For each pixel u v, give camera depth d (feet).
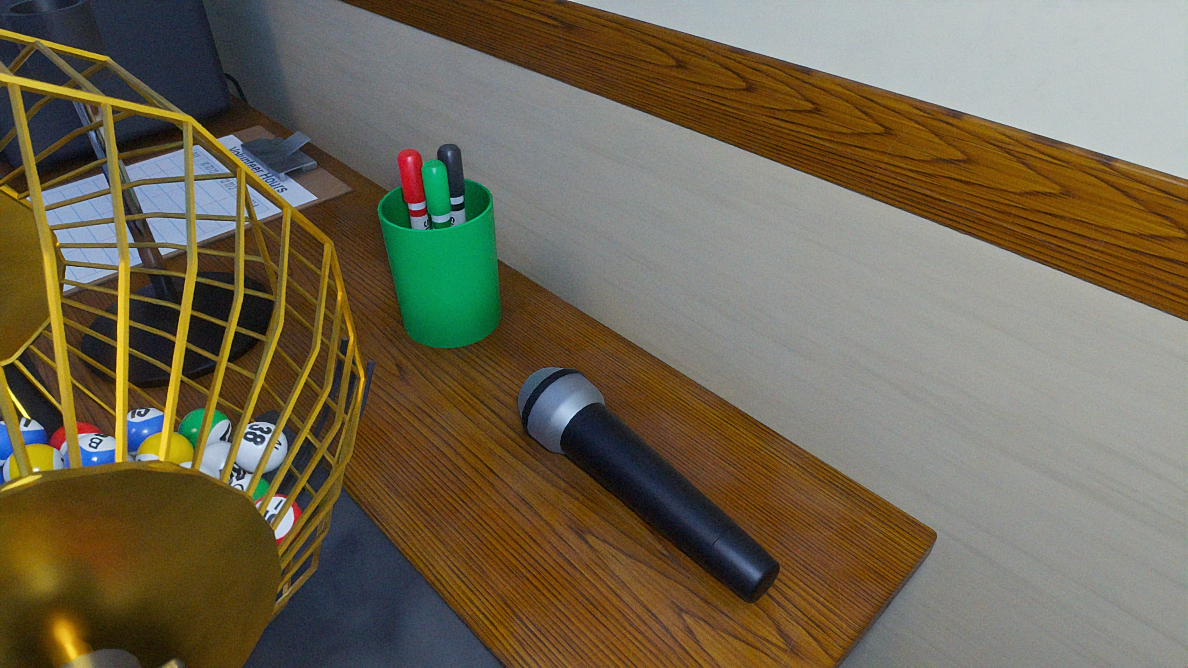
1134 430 1.205
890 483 1.651
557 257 2.224
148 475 0.523
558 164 2.023
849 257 1.471
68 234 2.230
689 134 1.634
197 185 2.474
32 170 0.525
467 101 2.209
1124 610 1.359
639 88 1.655
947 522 1.580
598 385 1.699
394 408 1.644
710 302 1.823
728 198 1.634
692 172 1.678
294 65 3.007
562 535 1.377
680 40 1.514
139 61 2.598
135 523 0.532
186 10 2.629
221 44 3.522
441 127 2.382
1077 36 1.025
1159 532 1.247
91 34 1.412
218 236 2.212
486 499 1.444
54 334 0.499
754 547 1.239
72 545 0.505
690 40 1.495
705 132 1.573
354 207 2.364
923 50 1.190
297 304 1.953
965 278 1.310
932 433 1.509
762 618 1.242
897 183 1.305
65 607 0.522
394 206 1.762
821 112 1.353
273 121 2.924
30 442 0.983
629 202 1.879
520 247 2.351
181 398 1.672
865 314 1.502
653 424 1.601
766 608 1.256
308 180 2.495
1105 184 1.064
